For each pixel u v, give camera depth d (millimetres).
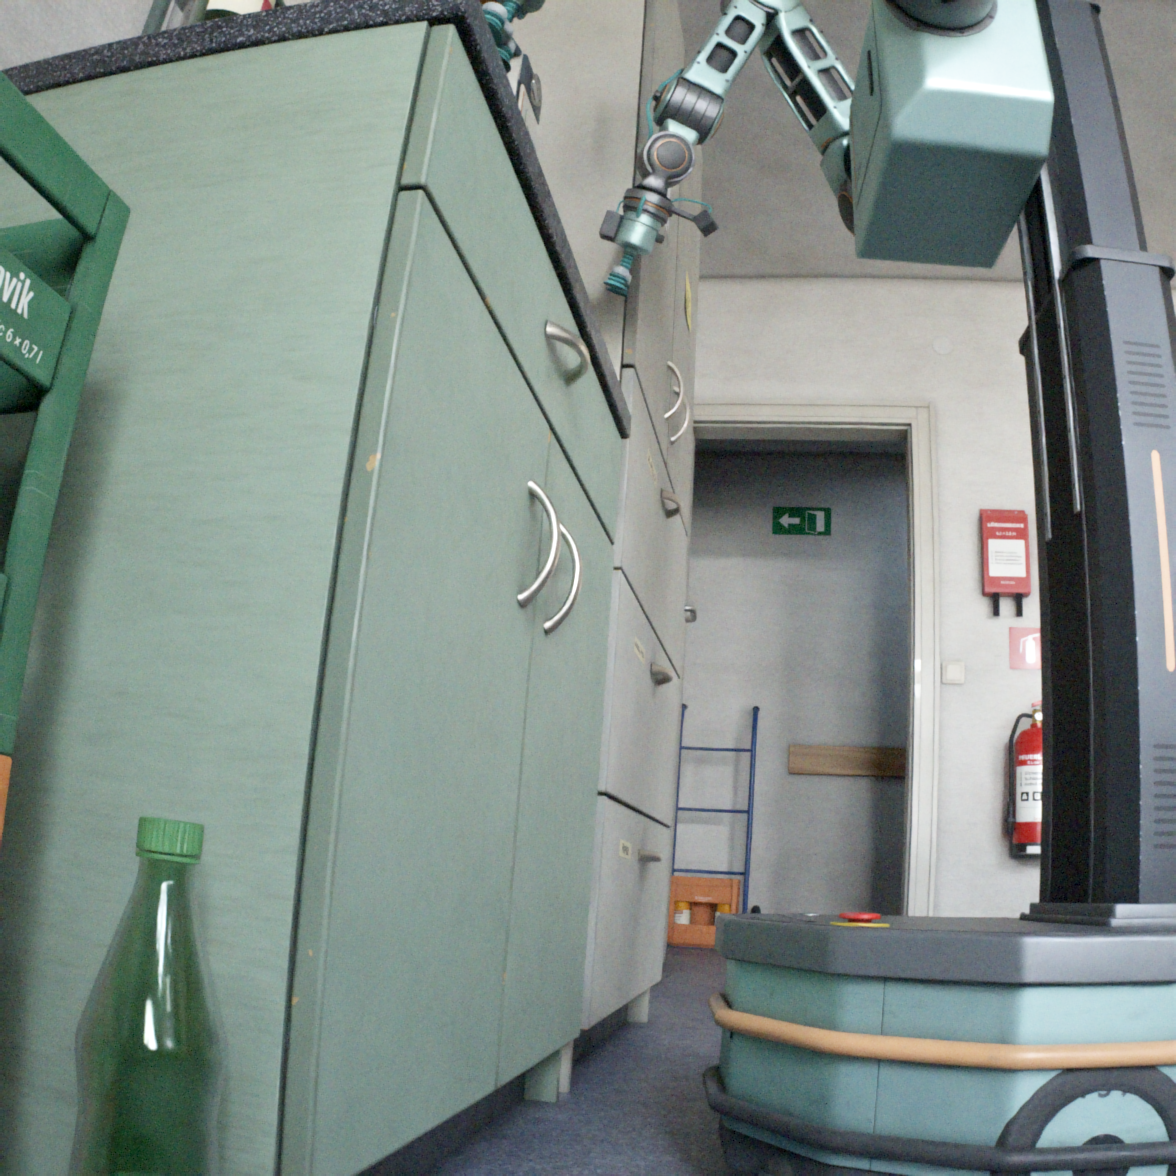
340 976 581
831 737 5200
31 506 510
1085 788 943
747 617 5431
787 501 5548
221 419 659
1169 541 922
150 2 1049
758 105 3207
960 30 1023
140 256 711
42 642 643
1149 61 2729
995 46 1017
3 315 481
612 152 1662
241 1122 542
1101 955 687
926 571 3785
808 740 5217
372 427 638
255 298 679
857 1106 740
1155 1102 666
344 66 723
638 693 1662
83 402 686
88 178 533
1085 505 988
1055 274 1067
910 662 3752
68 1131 557
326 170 698
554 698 1098
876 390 4011
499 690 898
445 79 708
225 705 608
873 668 5248
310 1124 538
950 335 4014
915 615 3752
